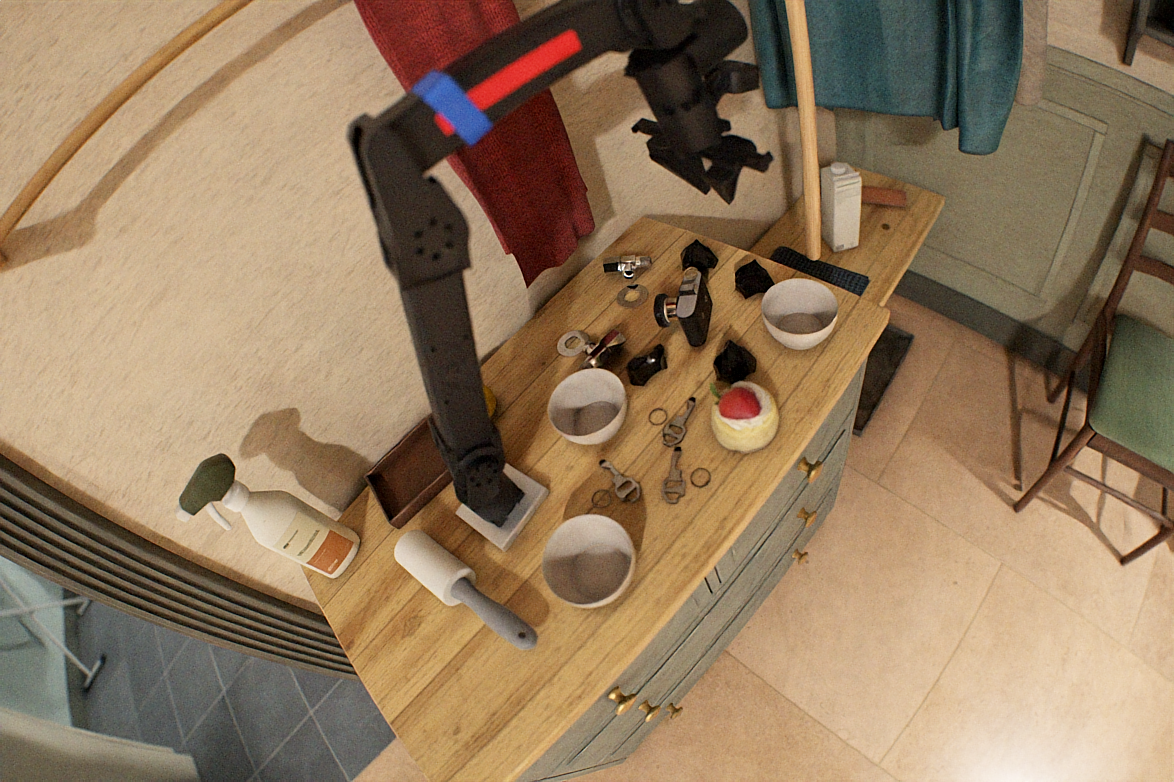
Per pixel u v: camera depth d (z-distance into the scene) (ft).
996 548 3.435
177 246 1.354
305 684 4.806
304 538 1.940
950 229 3.946
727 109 2.984
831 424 2.272
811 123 1.920
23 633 5.378
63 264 1.050
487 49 0.969
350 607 2.067
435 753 1.610
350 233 1.834
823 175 3.299
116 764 3.406
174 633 5.879
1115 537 2.965
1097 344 2.617
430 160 1.030
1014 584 3.223
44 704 4.819
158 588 1.721
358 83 1.523
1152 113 1.635
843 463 3.170
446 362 1.413
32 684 4.840
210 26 0.883
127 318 1.316
